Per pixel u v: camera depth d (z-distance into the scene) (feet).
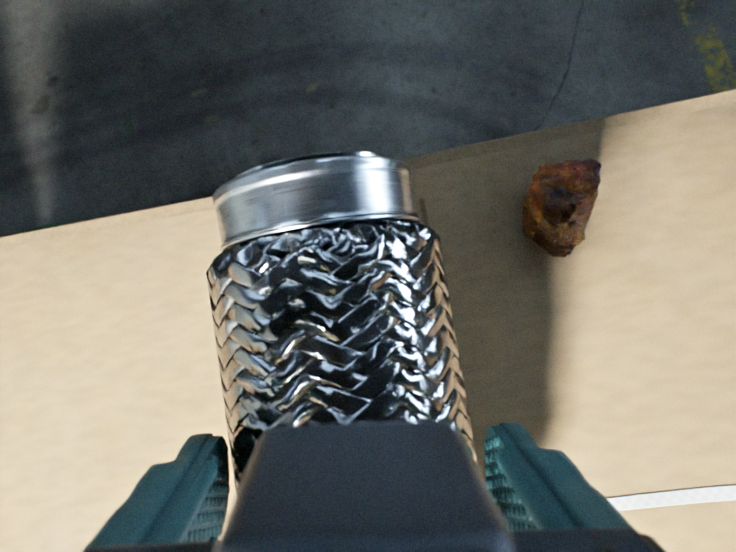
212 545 0.323
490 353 1.024
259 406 0.547
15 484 1.085
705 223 1.043
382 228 0.570
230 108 4.653
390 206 0.584
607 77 4.180
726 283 1.001
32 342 1.185
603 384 0.976
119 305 1.182
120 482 1.054
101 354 1.150
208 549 0.319
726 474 0.903
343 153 0.574
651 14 4.301
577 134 1.148
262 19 4.927
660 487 0.910
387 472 0.242
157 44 5.024
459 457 0.256
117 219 1.259
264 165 0.575
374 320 0.533
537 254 1.074
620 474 0.925
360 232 0.549
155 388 1.106
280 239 0.548
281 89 4.636
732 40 4.115
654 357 0.978
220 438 0.578
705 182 1.070
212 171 4.468
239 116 4.611
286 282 0.533
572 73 4.240
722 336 0.972
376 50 4.614
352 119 4.423
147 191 4.501
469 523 0.201
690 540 0.881
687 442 0.926
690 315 0.992
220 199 0.605
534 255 1.074
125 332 1.158
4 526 1.061
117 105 4.856
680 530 0.887
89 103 4.914
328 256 0.530
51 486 1.072
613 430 0.949
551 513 0.413
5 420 1.134
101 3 5.309
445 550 0.193
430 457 0.256
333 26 4.773
